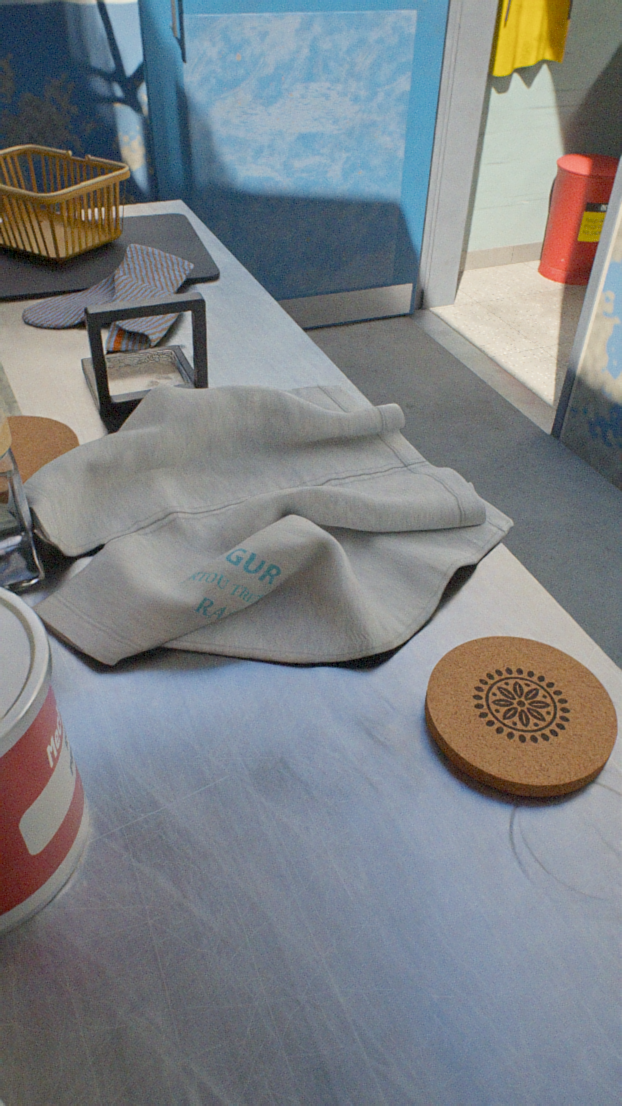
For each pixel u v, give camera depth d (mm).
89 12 2804
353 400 679
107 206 947
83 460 539
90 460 541
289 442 618
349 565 470
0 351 741
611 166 2909
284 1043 308
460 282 3137
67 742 346
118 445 551
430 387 2483
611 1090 299
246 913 346
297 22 2163
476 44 2418
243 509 519
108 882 355
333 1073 301
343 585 461
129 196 3227
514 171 3053
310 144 2374
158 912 346
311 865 364
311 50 2218
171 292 840
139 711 428
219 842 371
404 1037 311
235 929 341
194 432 574
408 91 2381
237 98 2225
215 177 2334
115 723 422
